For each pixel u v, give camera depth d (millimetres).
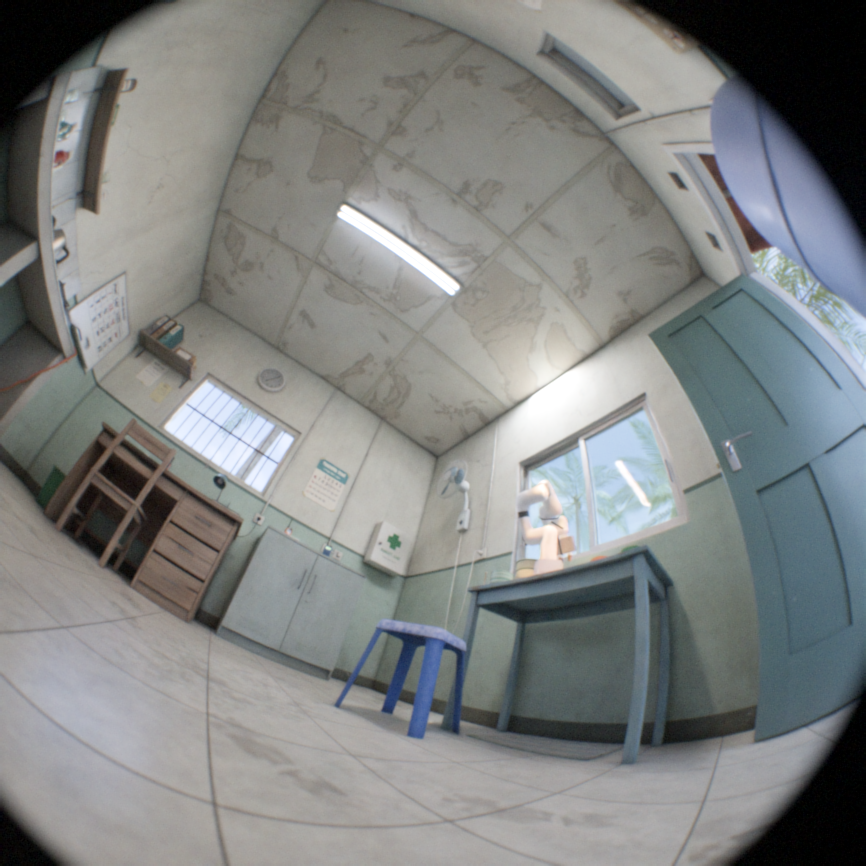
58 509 1202
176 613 1397
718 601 717
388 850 143
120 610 673
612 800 226
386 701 1215
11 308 631
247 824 126
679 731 534
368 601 2715
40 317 784
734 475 671
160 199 1286
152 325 2262
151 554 1436
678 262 1360
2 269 308
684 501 1112
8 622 134
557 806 251
